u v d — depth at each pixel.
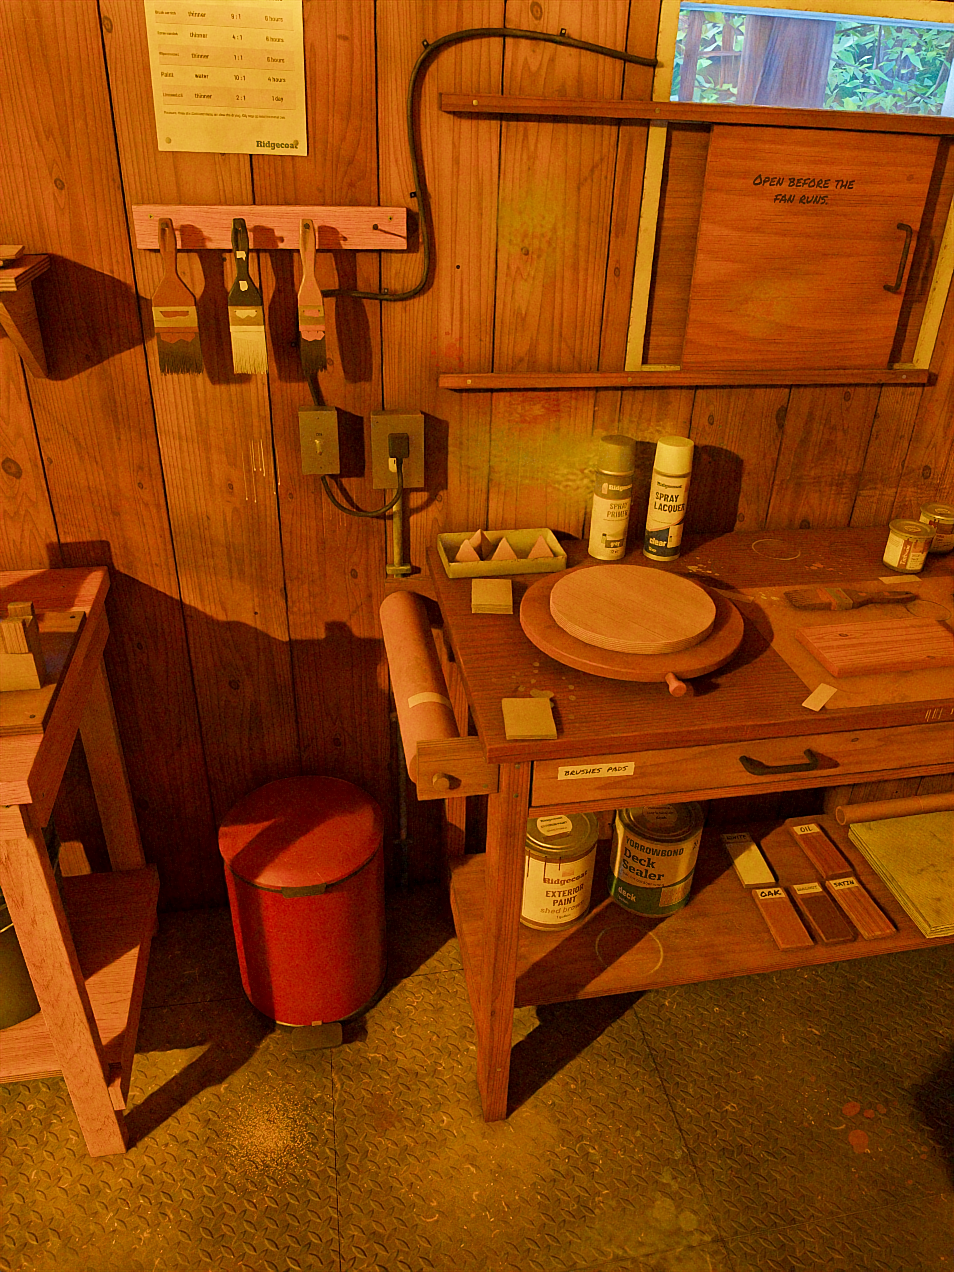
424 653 1.448
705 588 1.488
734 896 1.851
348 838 1.647
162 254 1.324
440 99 1.326
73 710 1.357
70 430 1.477
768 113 1.410
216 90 1.283
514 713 1.220
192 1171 1.529
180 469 1.543
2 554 1.555
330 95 1.316
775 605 1.530
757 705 1.271
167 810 1.881
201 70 1.268
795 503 1.803
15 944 1.460
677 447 1.565
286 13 1.254
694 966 1.695
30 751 1.143
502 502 1.684
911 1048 1.781
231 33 1.253
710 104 1.390
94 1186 1.499
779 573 1.638
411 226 1.424
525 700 1.247
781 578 1.621
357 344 1.497
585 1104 1.662
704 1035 1.796
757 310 1.578
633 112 1.375
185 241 1.357
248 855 1.606
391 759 1.943
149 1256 1.410
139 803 1.860
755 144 1.443
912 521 1.676
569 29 1.330
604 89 1.379
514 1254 1.435
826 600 1.520
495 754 1.177
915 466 1.813
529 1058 1.740
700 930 1.771
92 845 1.889
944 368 1.718
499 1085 1.577
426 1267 1.414
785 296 1.575
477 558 1.603
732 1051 1.766
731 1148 1.597
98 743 1.698
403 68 1.316
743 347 1.607
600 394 1.617
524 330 1.537
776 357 1.627
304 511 1.621
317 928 1.634
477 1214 1.487
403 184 1.392
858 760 1.350
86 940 1.696
